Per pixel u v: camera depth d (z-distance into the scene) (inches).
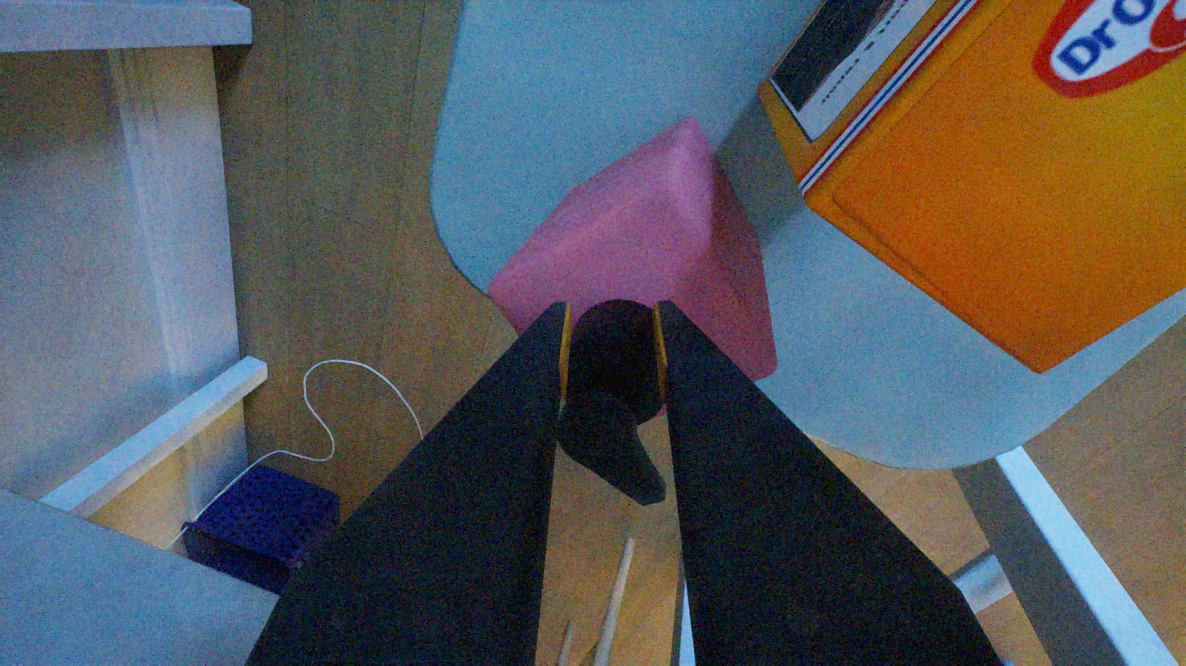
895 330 11.44
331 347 40.08
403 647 2.72
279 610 2.93
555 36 9.80
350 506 51.08
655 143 9.15
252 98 30.64
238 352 42.55
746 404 4.21
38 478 31.12
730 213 8.72
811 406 12.93
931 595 2.85
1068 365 11.06
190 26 25.21
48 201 25.53
